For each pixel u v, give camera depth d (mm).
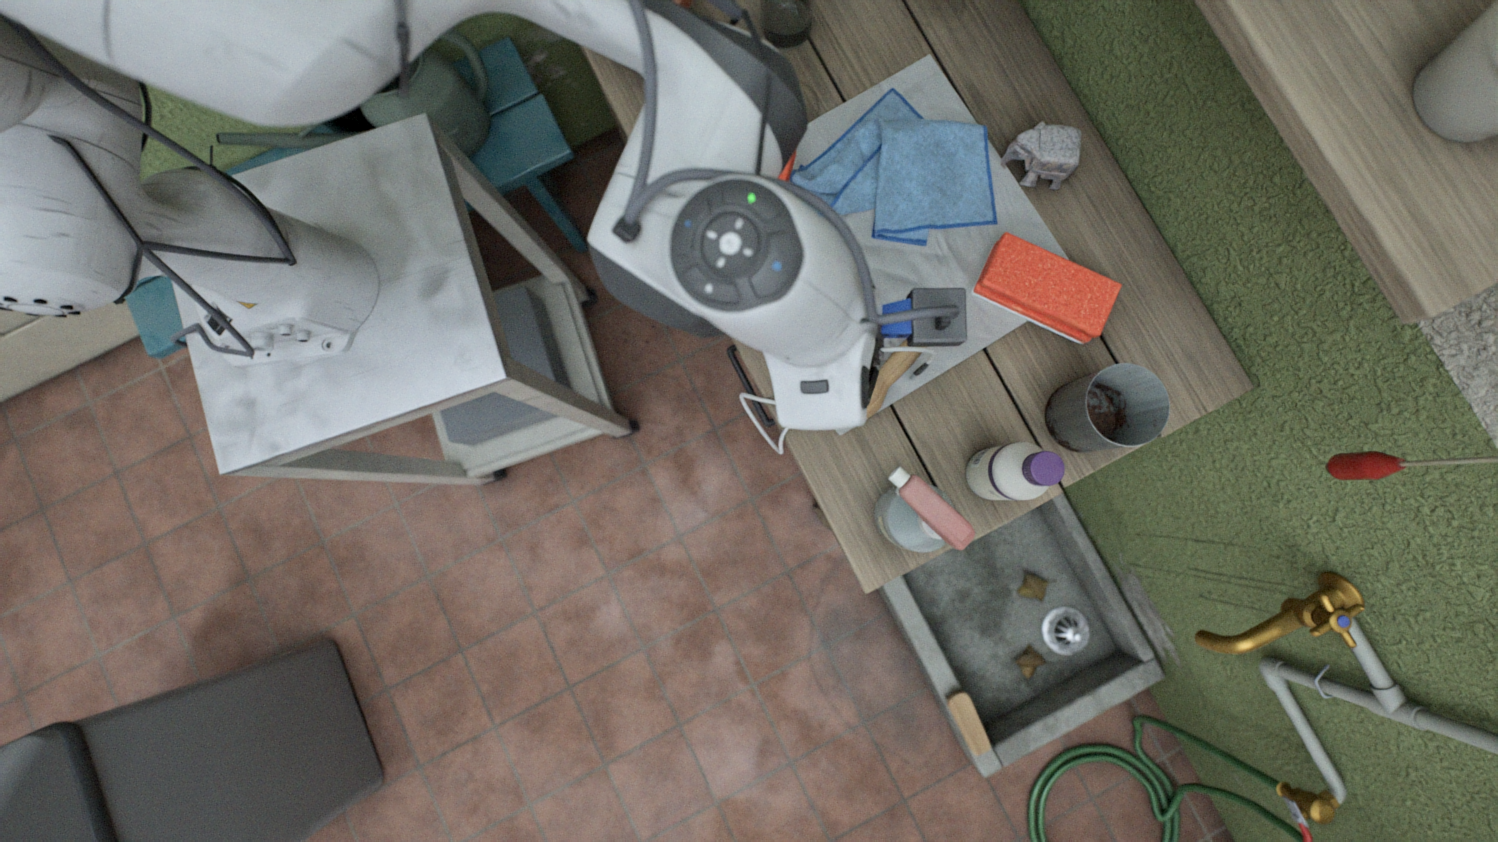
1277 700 1089
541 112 1282
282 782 1287
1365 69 418
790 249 328
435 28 315
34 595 1612
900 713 1570
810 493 1631
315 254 765
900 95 829
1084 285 756
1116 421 779
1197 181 742
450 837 1543
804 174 808
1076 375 792
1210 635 864
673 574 1610
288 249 709
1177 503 1086
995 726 1476
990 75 837
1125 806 1543
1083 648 1532
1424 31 421
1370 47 420
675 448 1646
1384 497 711
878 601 1600
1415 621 752
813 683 1579
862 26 846
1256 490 894
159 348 1232
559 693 1579
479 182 1028
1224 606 1103
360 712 1576
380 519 1629
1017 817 1541
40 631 1602
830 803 1547
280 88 283
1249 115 647
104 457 1651
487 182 1074
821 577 1607
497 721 1572
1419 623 748
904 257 808
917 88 833
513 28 1309
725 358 1672
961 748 1560
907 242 804
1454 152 412
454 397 854
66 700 1583
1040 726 1403
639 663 1586
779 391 473
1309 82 417
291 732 1356
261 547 1623
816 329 378
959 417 787
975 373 793
